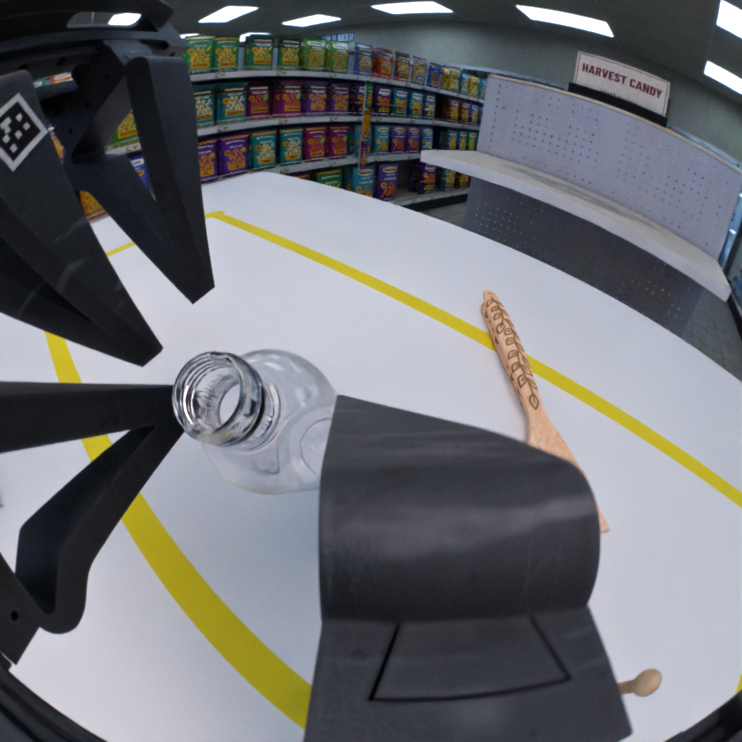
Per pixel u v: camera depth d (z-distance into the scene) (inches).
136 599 6.47
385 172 96.75
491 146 41.00
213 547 8.00
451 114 103.12
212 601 6.93
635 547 8.35
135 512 8.25
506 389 13.30
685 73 87.75
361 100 76.83
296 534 8.62
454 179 122.69
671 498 9.61
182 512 8.57
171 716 4.43
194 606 6.73
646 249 24.33
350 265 19.62
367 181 93.13
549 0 84.27
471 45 165.33
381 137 87.99
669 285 32.80
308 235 22.50
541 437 10.75
